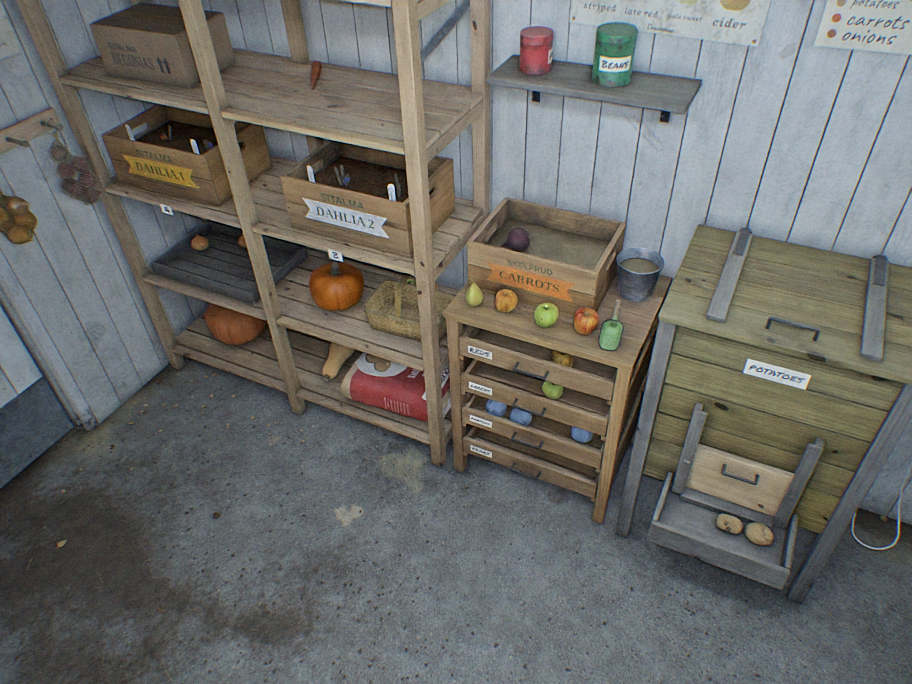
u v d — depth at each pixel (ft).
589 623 7.444
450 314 7.207
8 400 8.719
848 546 8.035
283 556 8.159
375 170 7.860
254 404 10.006
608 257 6.920
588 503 8.569
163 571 8.070
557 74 6.392
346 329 8.515
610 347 6.744
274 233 7.674
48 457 9.400
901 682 6.923
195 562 8.142
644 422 6.884
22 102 7.646
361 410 9.262
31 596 7.900
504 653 7.235
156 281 9.381
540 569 7.928
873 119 5.817
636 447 7.153
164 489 8.938
